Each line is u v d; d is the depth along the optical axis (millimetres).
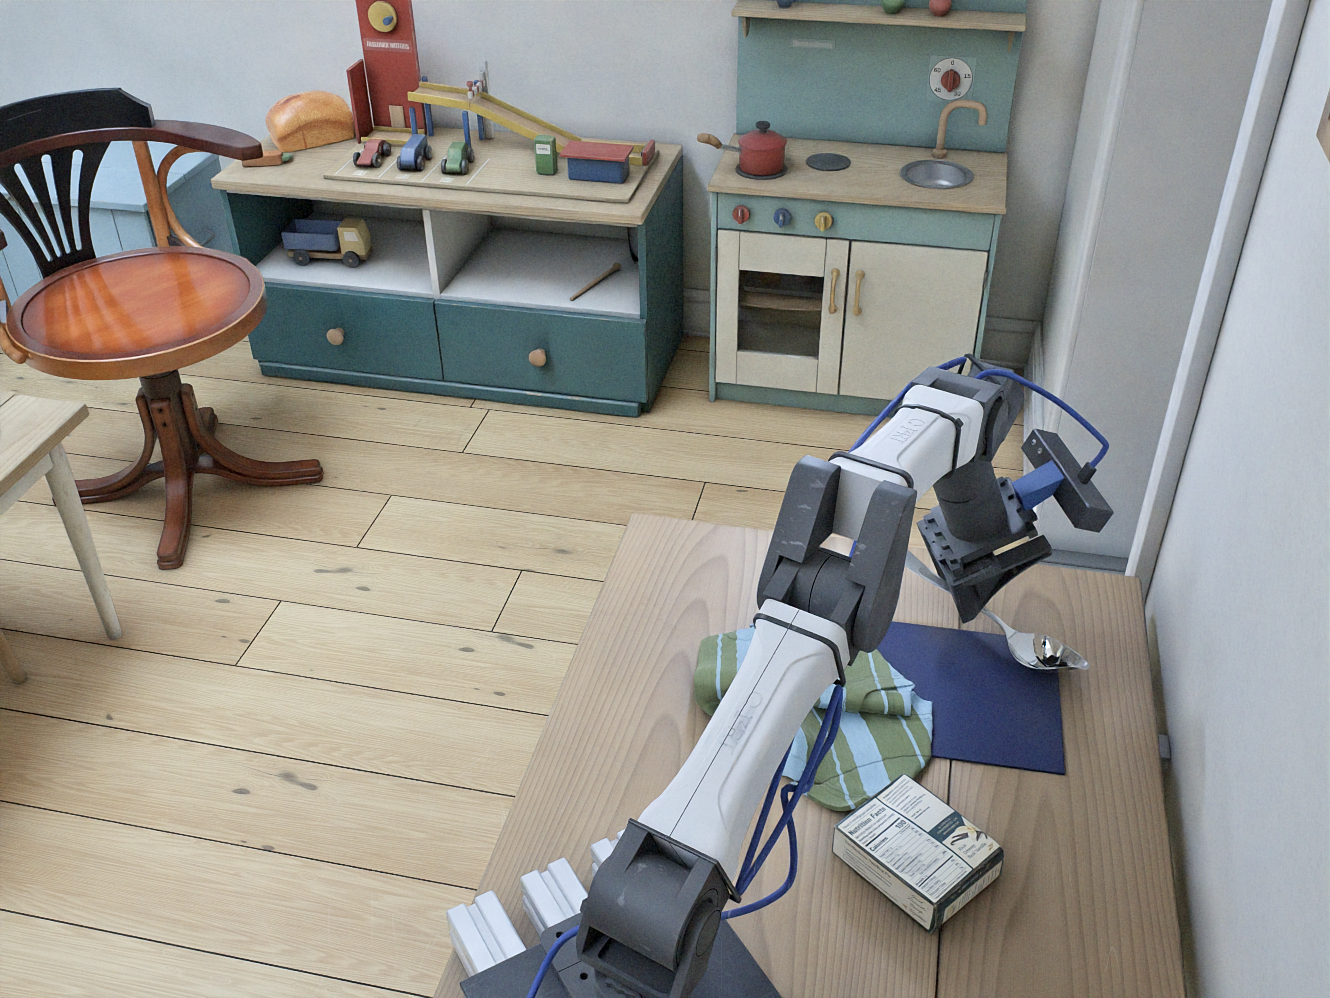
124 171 3189
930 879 1019
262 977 1879
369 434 3042
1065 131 2912
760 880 1065
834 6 2800
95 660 2426
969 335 2880
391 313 3074
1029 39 2815
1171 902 1043
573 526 2744
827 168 2856
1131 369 2393
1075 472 1213
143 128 2646
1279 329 1016
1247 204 1149
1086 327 2365
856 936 1021
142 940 1932
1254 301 1106
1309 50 1030
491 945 980
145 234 3090
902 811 1076
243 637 2473
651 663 1275
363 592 2577
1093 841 1093
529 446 2993
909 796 1088
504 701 2326
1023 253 3099
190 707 2323
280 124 3040
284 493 2853
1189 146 2139
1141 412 2439
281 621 2509
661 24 2974
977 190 2759
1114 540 2618
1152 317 2325
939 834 1053
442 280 3043
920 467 996
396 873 2025
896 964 1000
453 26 3087
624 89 3084
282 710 2315
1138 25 2055
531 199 2847
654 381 3116
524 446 2993
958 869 1026
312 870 2031
